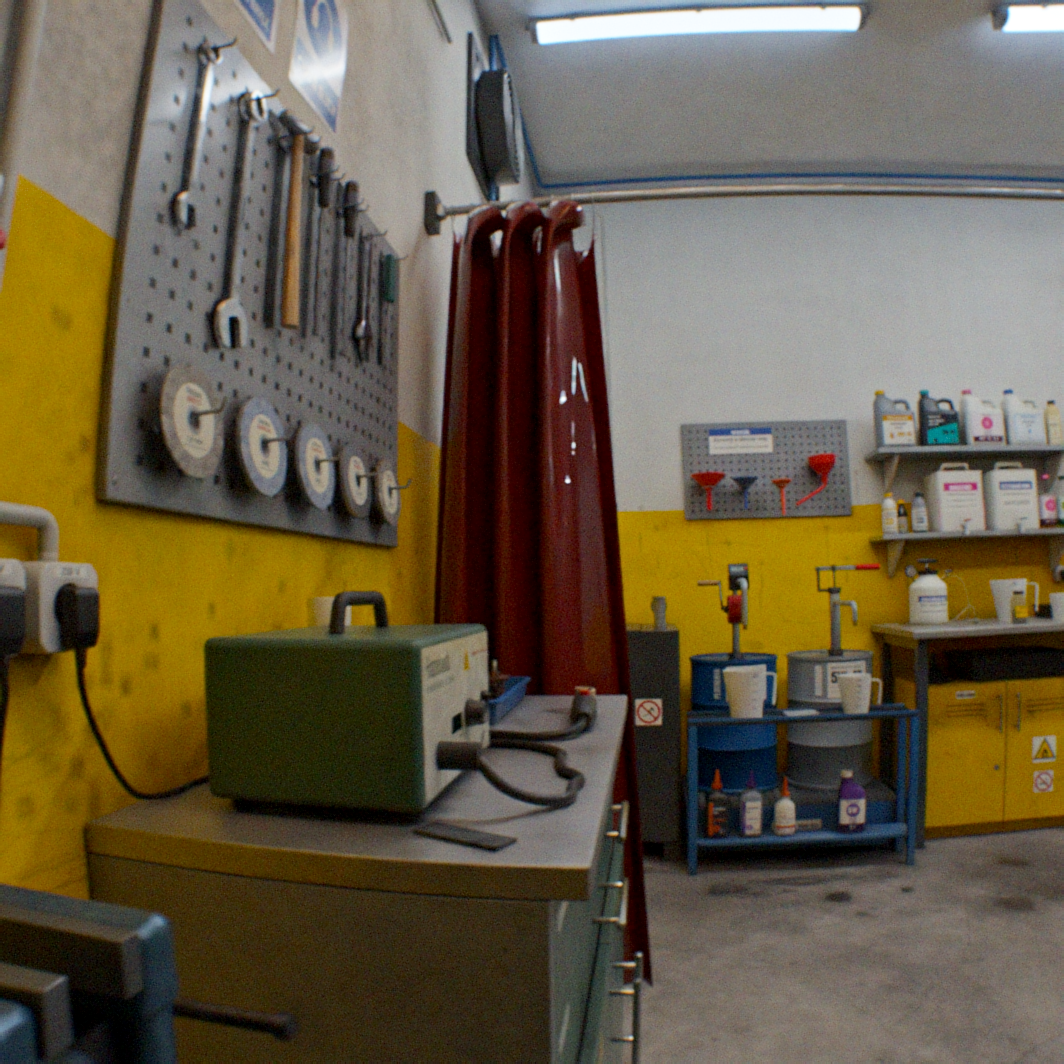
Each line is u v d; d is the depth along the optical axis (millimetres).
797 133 3337
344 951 586
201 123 800
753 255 3733
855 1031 1616
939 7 2393
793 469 3619
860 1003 1743
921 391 3429
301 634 763
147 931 272
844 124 3228
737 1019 1735
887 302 3619
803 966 1985
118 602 715
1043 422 3285
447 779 752
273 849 601
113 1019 282
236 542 957
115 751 691
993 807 2883
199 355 846
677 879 2764
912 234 3622
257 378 989
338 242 1265
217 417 842
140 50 713
